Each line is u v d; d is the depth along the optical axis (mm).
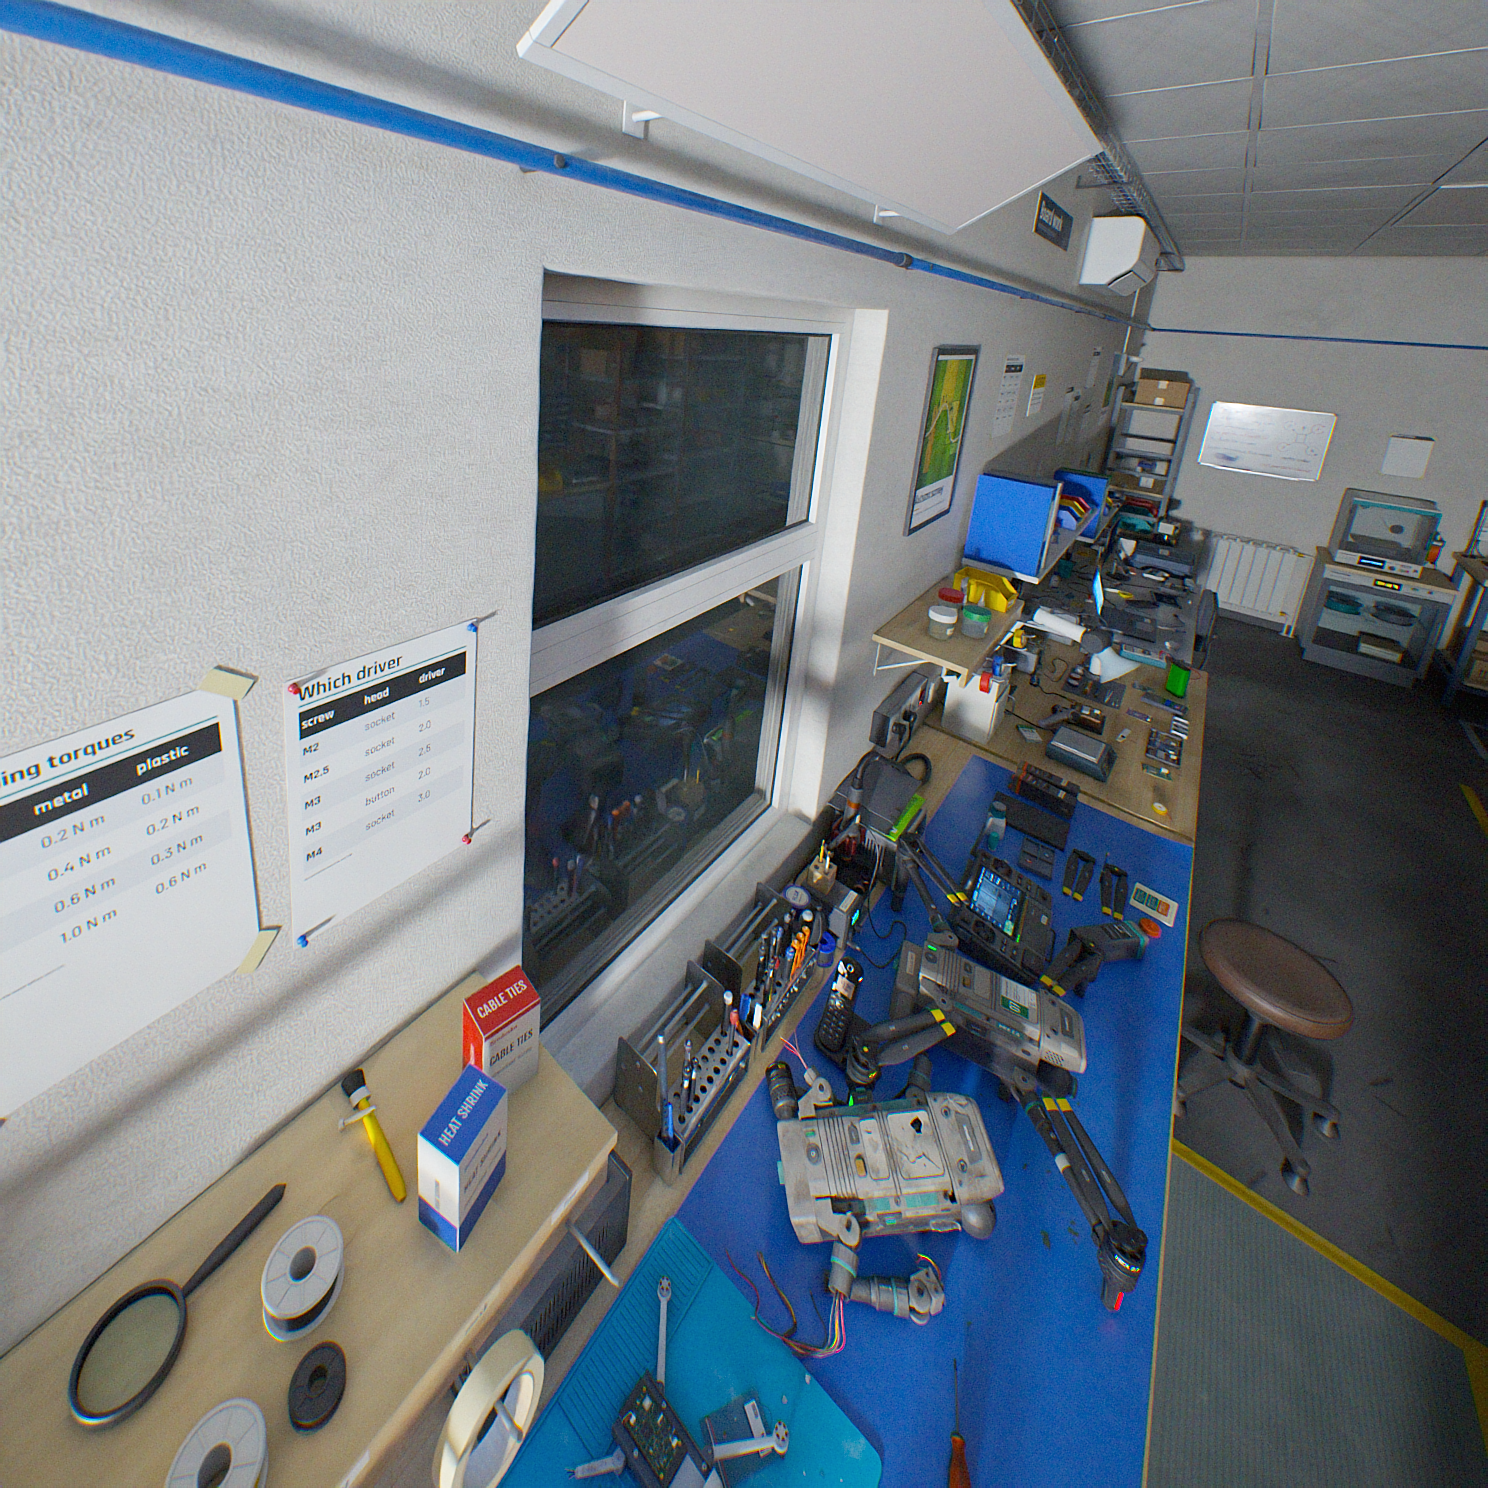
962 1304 989
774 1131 1184
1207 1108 1957
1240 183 3002
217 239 503
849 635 1705
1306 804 3318
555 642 988
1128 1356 950
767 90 748
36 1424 512
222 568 552
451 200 641
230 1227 626
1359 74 1775
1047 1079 1238
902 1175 987
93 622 492
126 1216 598
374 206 587
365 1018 760
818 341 1518
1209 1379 1440
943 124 964
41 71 416
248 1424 500
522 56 583
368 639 667
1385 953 2511
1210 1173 1801
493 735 824
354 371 602
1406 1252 1670
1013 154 1154
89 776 508
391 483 652
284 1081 695
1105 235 2977
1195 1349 1481
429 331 651
